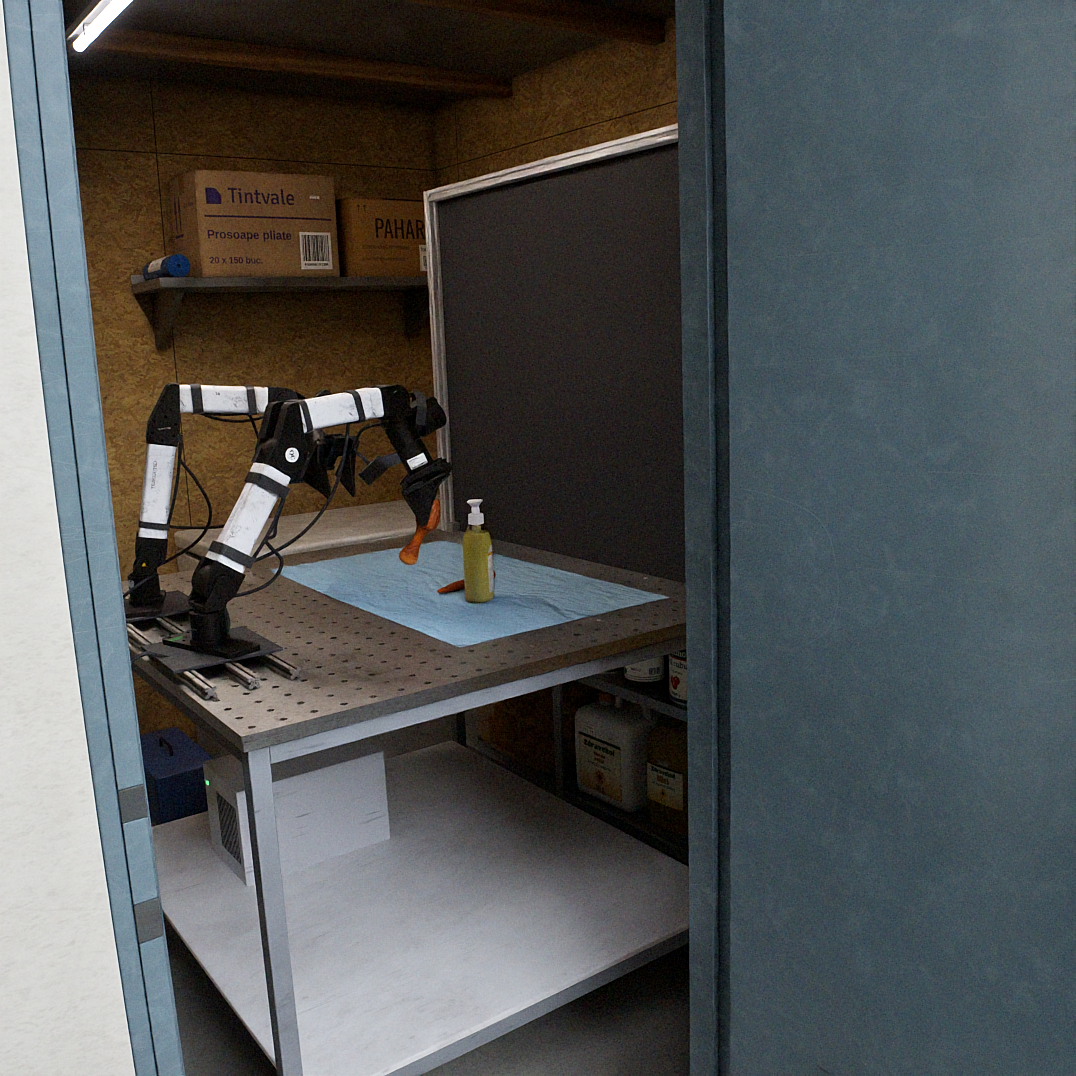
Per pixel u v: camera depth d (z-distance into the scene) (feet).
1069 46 3.096
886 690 3.967
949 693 3.756
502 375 9.131
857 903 4.218
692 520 4.812
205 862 8.132
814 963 4.445
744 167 4.125
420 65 10.818
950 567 3.682
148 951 3.215
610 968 6.644
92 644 3.004
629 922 7.084
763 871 4.604
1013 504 3.464
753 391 4.260
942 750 3.811
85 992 3.109
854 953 4.266
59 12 2.737
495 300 9.056
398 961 6.727
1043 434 3.349
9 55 2.680
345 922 7.212
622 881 7.631
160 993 3.255
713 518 4.727
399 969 6.638
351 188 12.361
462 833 8.486
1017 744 3.574
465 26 9.543
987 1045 3.827
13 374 2.788
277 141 11.745
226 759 8.227
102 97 10.568
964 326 3.507
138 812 3.145
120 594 3.188
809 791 4.334
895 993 4.130
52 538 2.902
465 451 9.799
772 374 4.172
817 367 3.999
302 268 11.180
